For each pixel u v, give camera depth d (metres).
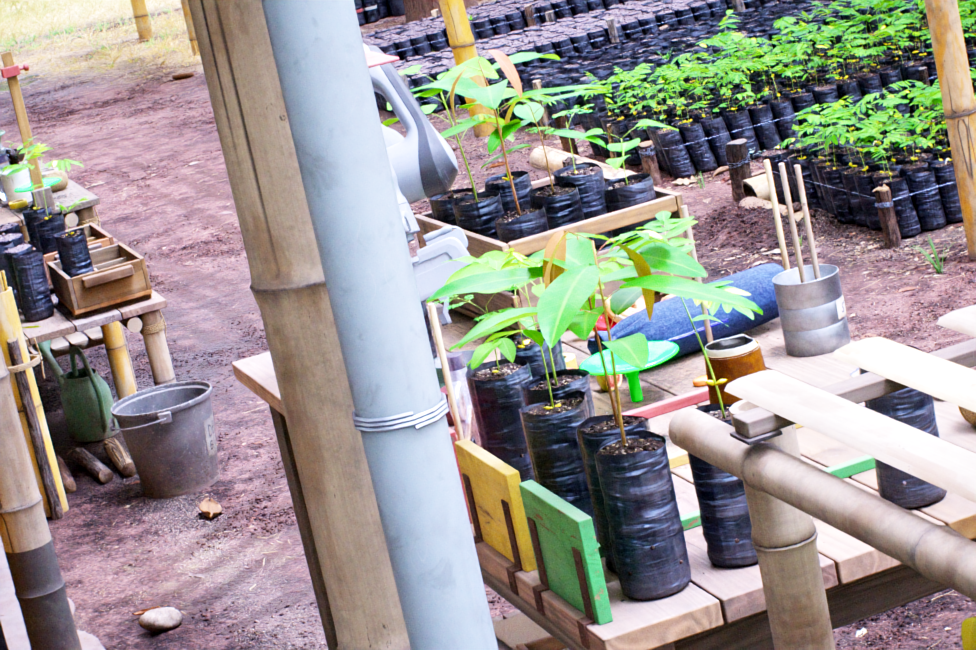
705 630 2.943
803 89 9.566
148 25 17.887
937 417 3.419
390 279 2.059
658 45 11.367
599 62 11.310
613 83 10.777
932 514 3.064
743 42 9.918
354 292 2.058
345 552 2.217
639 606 2.977
